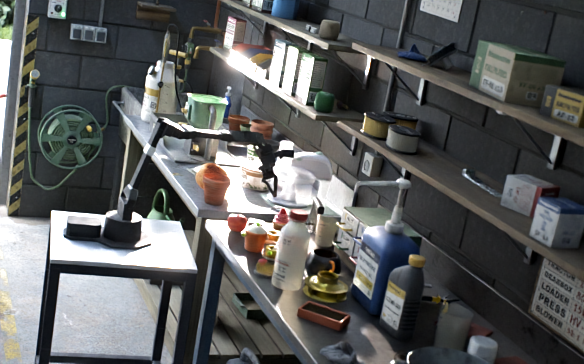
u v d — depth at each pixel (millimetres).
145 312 4472
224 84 5310
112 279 4793
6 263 4752
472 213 2882
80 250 3006
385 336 2496
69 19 5229
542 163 2577
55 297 2936
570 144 2471
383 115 3126
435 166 2802
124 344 4107
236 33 4653
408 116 3195
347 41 3583
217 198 3463
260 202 3622
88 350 3993
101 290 4633
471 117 2923
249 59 4268
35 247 5034
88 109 5416
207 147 4032
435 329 2605
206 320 3238
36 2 5134
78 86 5360
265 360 3731
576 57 2472
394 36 3438
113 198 5496
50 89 5304
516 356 2489
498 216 2357
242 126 4482
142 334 4236
